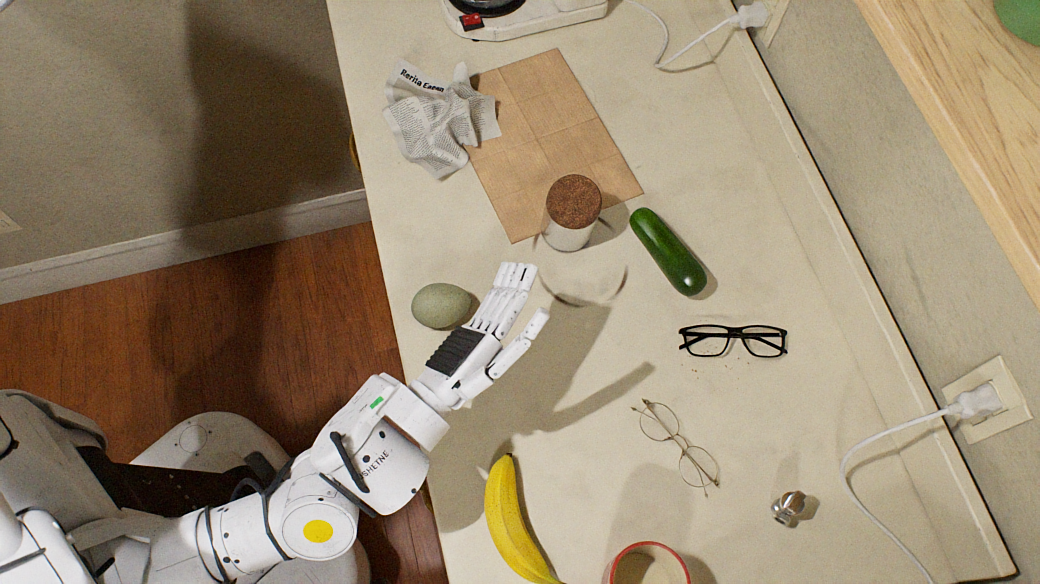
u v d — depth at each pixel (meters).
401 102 1.117
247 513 0.757
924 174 0.819
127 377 1.913
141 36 1.364
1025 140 0.472
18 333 1.962
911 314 0.899
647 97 1.159
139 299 2.003
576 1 1.167
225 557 0.749
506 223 1.061
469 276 1.032
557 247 1.034
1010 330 0.746
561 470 0.923
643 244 1.034
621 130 1.133
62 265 1.914
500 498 0.872
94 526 0.780
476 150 1.112
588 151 1.112
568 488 0.914
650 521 0.898
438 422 0.756
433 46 1.201
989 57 0.501
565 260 1.042
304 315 1.984
